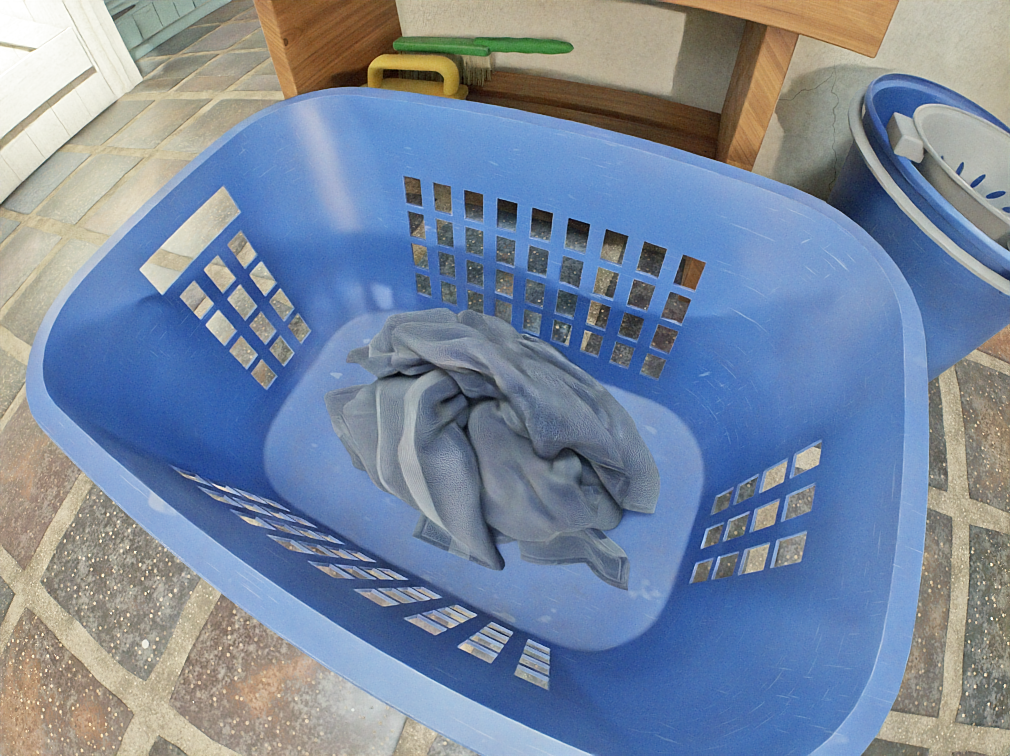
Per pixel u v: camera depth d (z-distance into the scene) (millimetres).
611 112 611
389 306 600
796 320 345
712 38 569
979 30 374
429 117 385
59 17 830
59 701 369
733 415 434
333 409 523
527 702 191
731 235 343
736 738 178
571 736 165
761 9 287
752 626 264
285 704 384
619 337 477
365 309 597
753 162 410
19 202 893
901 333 240
